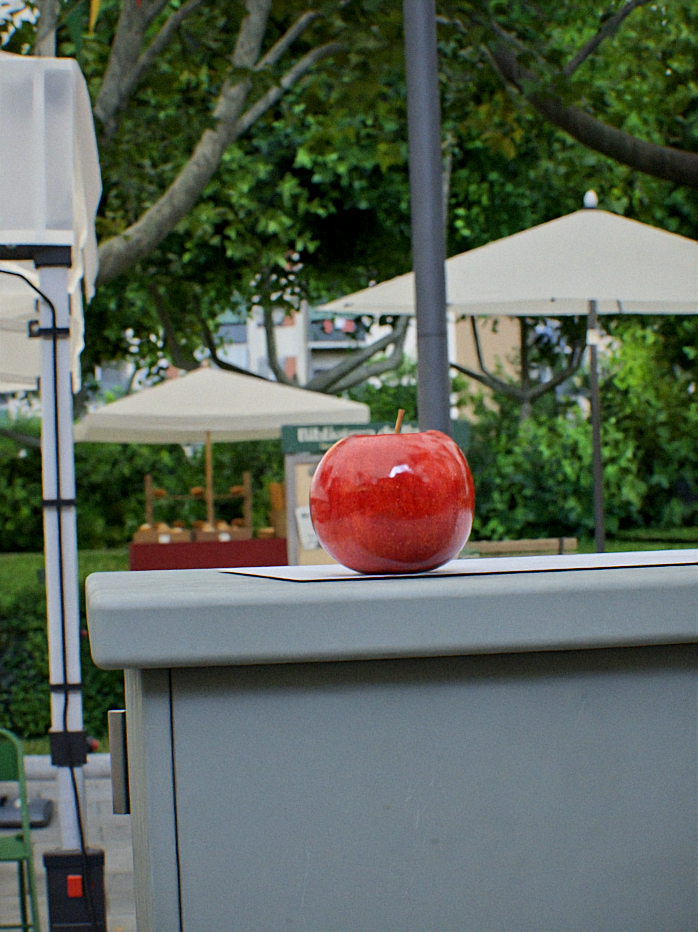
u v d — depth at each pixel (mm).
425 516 834
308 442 8910
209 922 770
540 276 6023
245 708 775
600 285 5908
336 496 840
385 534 833
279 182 25898
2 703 10884
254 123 26419
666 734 803
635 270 6080
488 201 30324
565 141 16054
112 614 748
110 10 16740
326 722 780
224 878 772
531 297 5817
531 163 29395
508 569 873
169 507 36619
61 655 2927
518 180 29660
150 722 769
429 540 838
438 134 5544
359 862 781
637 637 782
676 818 802
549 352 46533
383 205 27058
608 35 11985
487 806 790
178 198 12934
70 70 2944
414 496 832
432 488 835
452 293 6075
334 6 9838
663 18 35127
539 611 775
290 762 777
